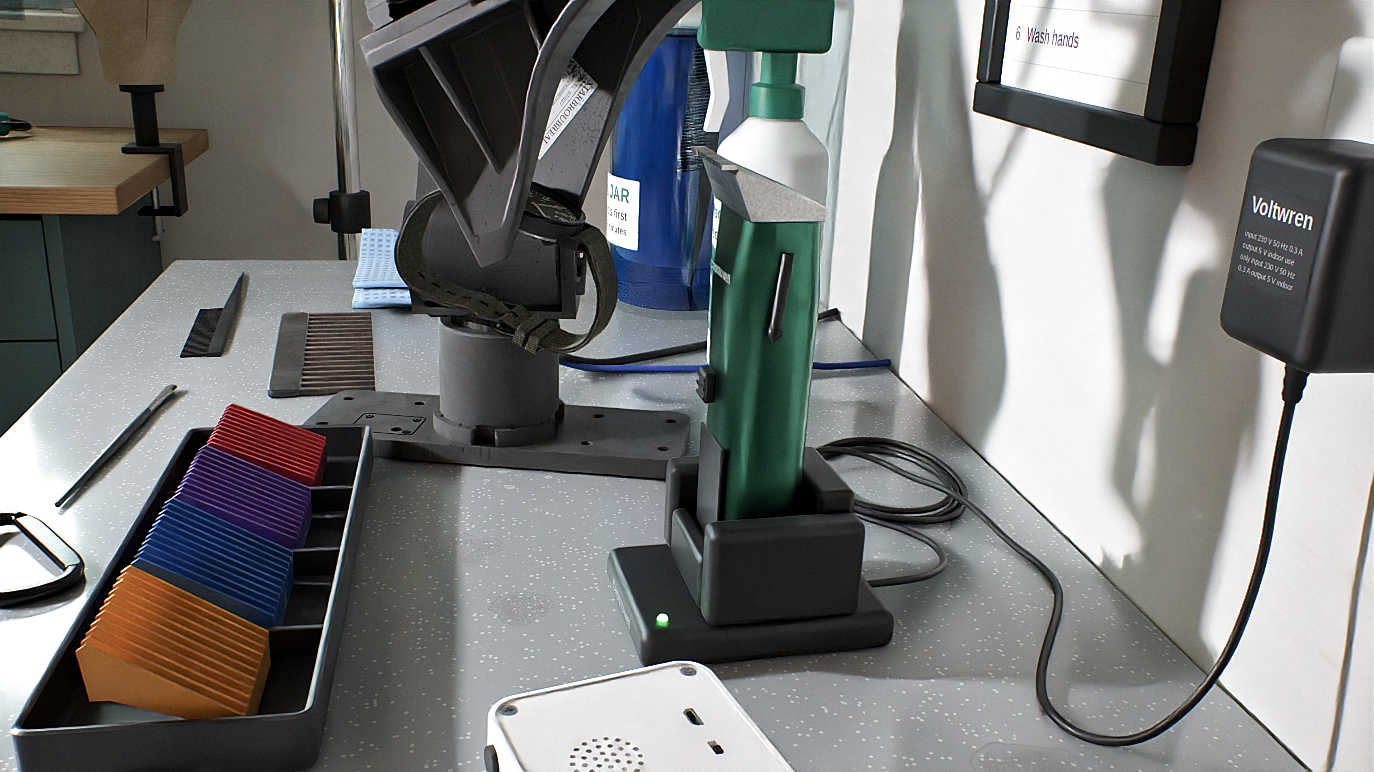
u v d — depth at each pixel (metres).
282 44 1.770
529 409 0.604
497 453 0.601
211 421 0.649
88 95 1.748
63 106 1.747
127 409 0.660
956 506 0.580
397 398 0.662
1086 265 0.539
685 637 0.432
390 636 0.450
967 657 0.453
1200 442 0.456
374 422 0.626
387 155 1.848
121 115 1.765
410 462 0.607
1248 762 0.398
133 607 0.384
